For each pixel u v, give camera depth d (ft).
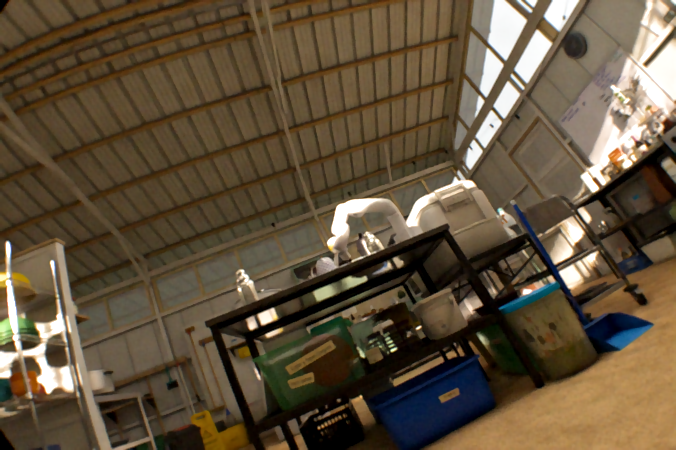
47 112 11.291
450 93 18.746
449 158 22.749
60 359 6.561
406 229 6.138
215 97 13.772
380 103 17.058
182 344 16.202
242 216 19.100
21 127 10.763
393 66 16.106
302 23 12.845
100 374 7.540
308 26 13.234
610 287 6.487
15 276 6.226
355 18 13.737
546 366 4.902
